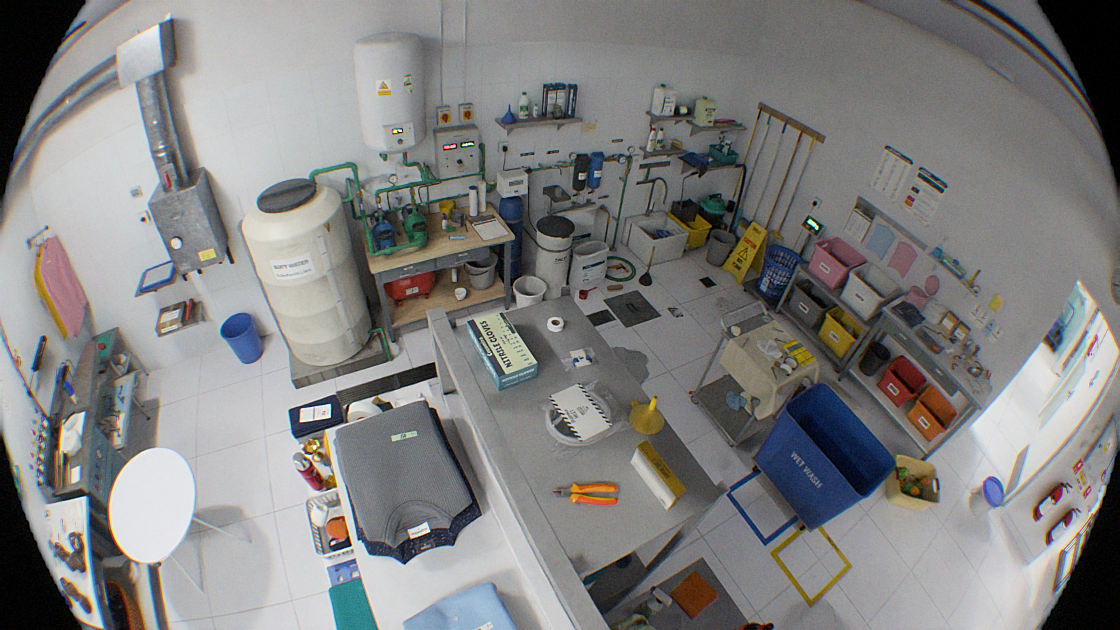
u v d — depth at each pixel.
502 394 1.243
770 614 2.171
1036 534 1.995
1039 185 1.848
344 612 1.335
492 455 0.758
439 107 2.948
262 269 2.485
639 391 1.291
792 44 3.510
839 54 3.120
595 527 0.984
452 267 3.999
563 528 0.977
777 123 4.034
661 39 3.377
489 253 3.427
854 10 2.780
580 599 0.589
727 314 2.811
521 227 3.769
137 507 1.496
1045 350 4.303
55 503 1.128
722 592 1.564
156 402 2.740
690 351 3.734
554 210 4.060
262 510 2.352
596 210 4.151
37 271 1.483
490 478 1.008
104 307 2.357
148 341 2.780
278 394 3.016
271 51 2.127
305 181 2.579
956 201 2.619
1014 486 2.495
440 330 0.963
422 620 0.737
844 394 3.318
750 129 4.372
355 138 2.814
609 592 1.534
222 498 2.339
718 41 3.620
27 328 1.353
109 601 1.269
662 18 3.235
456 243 3.248
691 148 4.396
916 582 2.204
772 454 2.637
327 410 1.843
